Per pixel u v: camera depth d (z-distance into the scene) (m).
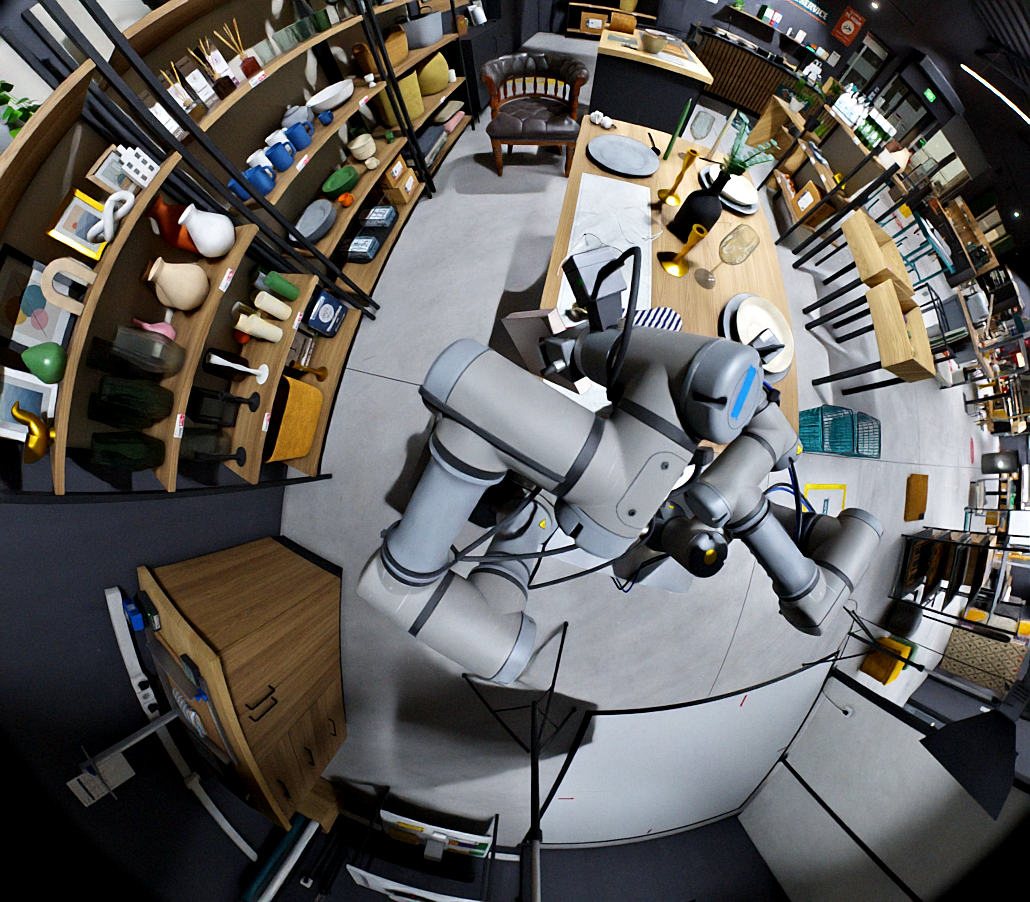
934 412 1.358
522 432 0.144
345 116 0.698
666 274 0.636
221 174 0.476
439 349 1.363
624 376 0.180
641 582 0.520
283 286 0.776
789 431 0.248
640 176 0.732
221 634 0.307
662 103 1.132
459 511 0.167
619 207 0.688
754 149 0.370
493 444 0.150
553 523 0.378
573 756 0.759
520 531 0.308
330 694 0.656
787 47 1.764
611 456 0.143
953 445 1.247
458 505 0.164
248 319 0.679
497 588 0.212
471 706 0.877
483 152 1.775
